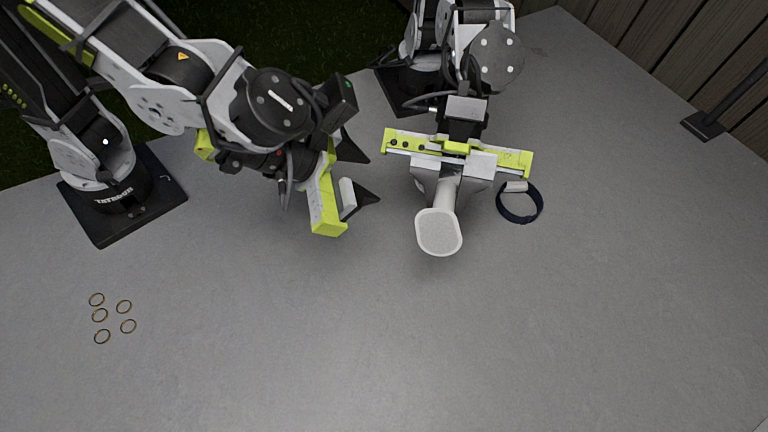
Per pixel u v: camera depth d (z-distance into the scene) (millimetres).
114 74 340
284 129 344
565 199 679
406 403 500
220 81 356
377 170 687
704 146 764
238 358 516
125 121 1772
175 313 541
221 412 483
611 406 512
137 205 606
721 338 568
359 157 526
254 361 515
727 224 672
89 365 501
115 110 1802
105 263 572
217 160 408
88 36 314
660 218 670
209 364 510
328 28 2205
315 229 418
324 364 518
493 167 488
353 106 381
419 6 629
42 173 1606
